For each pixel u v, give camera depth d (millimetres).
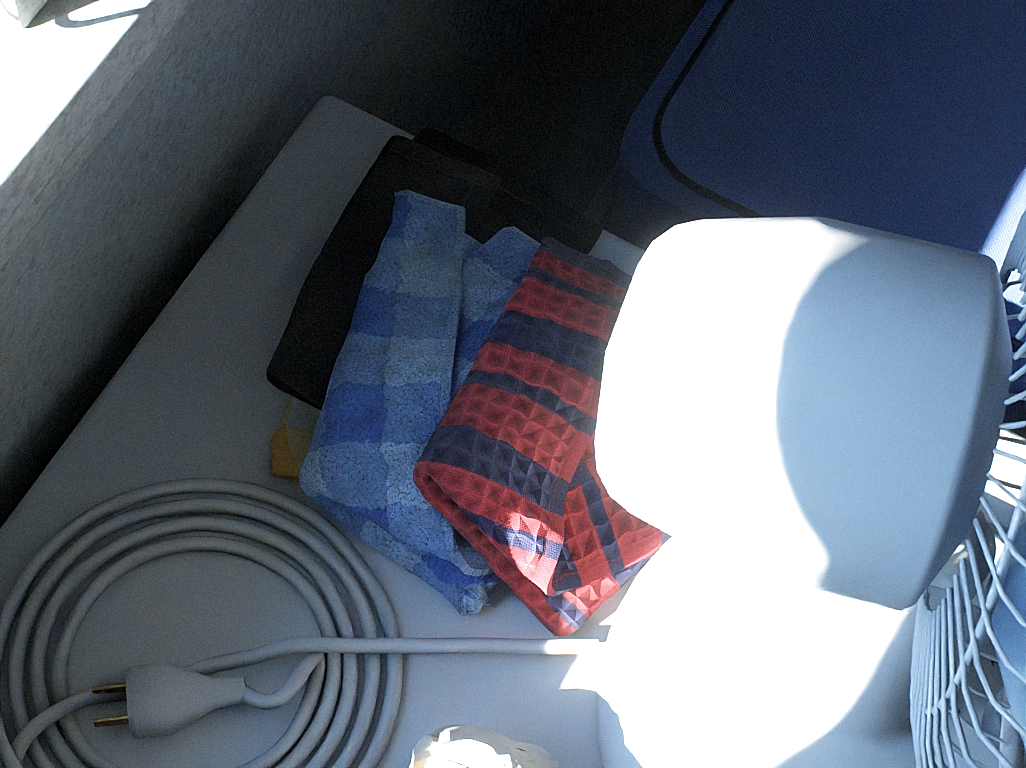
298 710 803
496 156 1333
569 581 815
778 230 580
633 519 830
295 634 822
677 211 1010
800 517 560
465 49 1167
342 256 876
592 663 821
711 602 808
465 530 808
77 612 817
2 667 812
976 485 561
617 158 1669
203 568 833
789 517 561
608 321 841
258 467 854
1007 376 570
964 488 553
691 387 559
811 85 1033
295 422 850
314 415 854
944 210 1003
